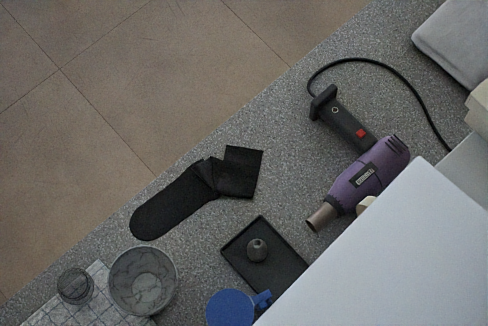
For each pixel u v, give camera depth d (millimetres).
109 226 1545
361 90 1647
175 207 1555
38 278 1509
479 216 663
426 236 657
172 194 1565
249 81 2683
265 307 1460
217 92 2670
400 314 633
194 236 1535
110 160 2583
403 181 676
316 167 1584
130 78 2696
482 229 659
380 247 655
